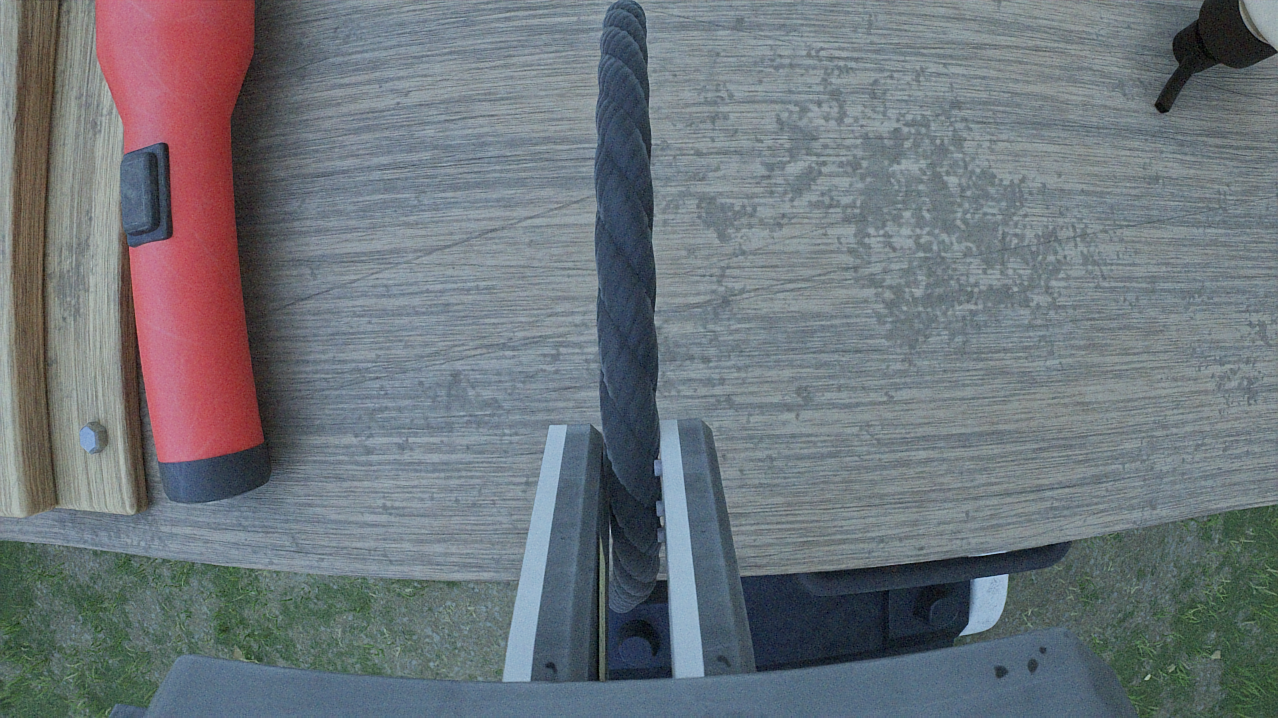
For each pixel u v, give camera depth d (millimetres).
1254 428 212
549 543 89
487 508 218
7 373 191
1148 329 213
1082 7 212
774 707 54
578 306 216
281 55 218
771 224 215
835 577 298
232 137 218
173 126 177
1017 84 213
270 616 963
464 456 218
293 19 218
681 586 81
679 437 112
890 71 214
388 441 218
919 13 213
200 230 185
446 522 218
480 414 217
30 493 196
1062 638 55
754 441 216
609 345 104
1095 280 213
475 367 217
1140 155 212
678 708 54
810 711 53
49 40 203
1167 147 212
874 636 762
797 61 214
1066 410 214
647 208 106
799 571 217
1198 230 212
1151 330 213
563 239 216
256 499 219
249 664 57
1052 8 212
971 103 213
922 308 214
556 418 217
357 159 217
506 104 216
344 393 218
